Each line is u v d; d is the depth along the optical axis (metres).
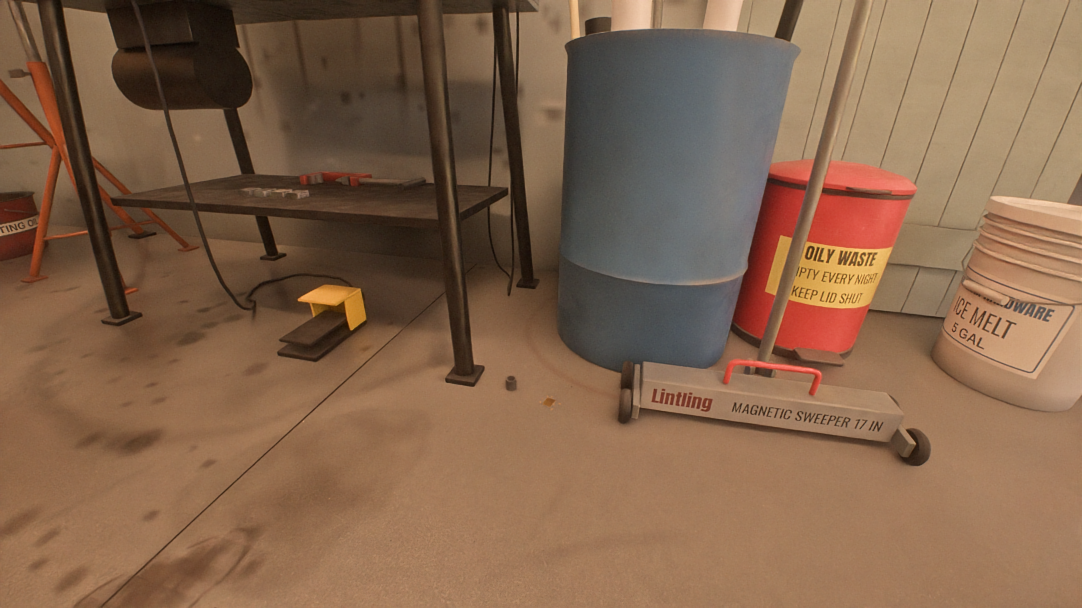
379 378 0.778
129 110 1.387
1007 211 0.711
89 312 0.976
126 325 0.923
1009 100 0.852
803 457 0.626
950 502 0.547
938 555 0.475
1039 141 0.871
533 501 0.542
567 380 0.795
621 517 0.524
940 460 0.621
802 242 0.592
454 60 1.113
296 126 1.291
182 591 0.410
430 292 1.155
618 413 0.673
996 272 0.741
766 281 0.877
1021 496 0.554
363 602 0.417
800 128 0.971
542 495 0.551
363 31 1.124
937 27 0.827
